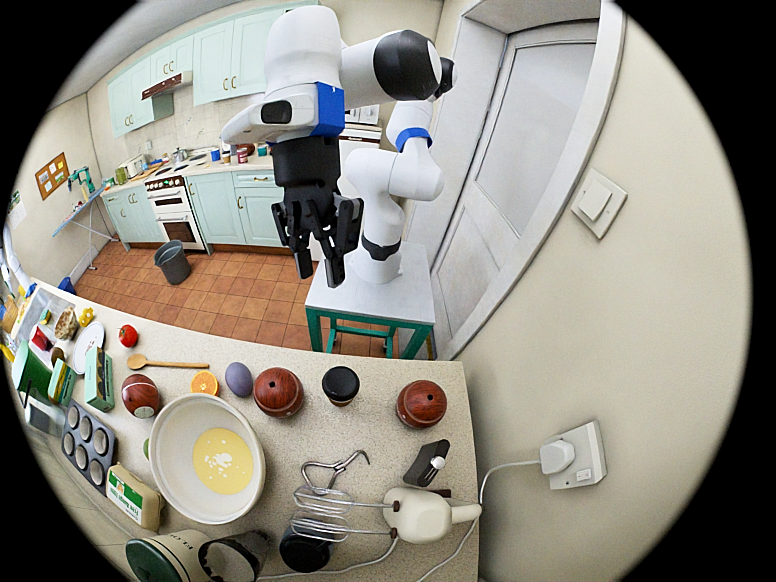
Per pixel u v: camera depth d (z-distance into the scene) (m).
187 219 1.549
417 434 0.416
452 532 0.270
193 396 0.290
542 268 0.365
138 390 0.271
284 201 0.251
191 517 0.151
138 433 0.266
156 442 0.219
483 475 0.406
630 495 0.072
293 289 1.786
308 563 0.148
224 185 1.404
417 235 1.626
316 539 0.190
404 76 0.168
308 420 0.407
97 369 0.259
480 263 1.129
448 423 0.437
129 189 1.198
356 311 0.650
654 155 0.095
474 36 0.581
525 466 0.294
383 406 0.451
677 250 0.093
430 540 0.164
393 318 0.658
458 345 0.672
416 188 0.493
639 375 0.139
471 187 1.223
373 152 0.482
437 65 0.164
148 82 0.660
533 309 0.383
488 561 0.230
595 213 0.218
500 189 0.942
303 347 1.473
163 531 0.139
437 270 1.764
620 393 0.162
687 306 0.080
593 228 0.232
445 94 0.886
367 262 0.694
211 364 0.437
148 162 1.479
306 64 0.137
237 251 1.978
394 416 0.438
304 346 1.479
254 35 0.711
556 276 0.326
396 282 0.749
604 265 0.220
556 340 0.311
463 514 0.199
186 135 1.404
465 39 0.608
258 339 1.449
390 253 0.661
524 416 0.347
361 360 0.516
